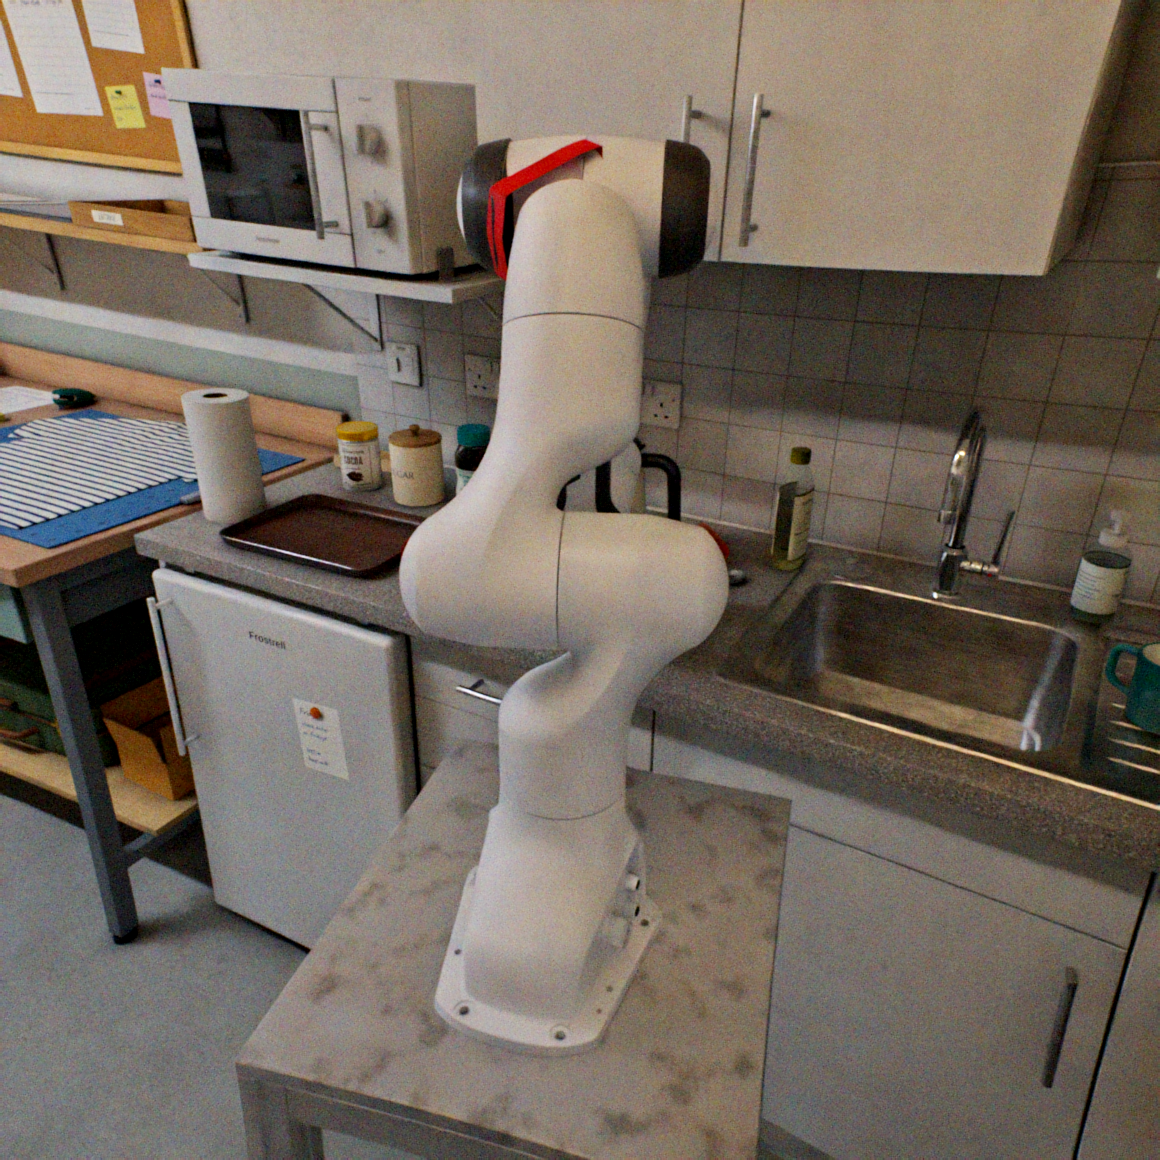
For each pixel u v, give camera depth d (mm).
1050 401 1481
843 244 1232
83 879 2232
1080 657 1376
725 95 1237
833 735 1190
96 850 1956
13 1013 1927
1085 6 1047
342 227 1514
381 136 1417
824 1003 1404
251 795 1873
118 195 2299
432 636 1461
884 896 1280
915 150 1158
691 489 1833
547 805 764
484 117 1409
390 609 1485
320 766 1726
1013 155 1116
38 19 2190
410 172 1436
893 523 1665
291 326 2195
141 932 2089
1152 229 1352
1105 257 1385
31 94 2290
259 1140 773
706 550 692
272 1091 744
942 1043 1326
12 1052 1855
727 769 1328
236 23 1958
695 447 1794
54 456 2115
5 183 2468
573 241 679
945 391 1544
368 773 1666
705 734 1323
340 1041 752
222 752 1864
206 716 1843
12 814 2438
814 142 1206
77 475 2011
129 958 2029
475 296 1521
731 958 825
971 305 1482
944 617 1527
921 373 1551
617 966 803
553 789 756
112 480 1990
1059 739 1202
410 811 990
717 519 1830
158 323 2405
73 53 2179
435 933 845
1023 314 1455
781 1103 1526
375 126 1416
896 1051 1371
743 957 826
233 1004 1922
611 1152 678
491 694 1505
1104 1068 1221
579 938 752
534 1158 696
